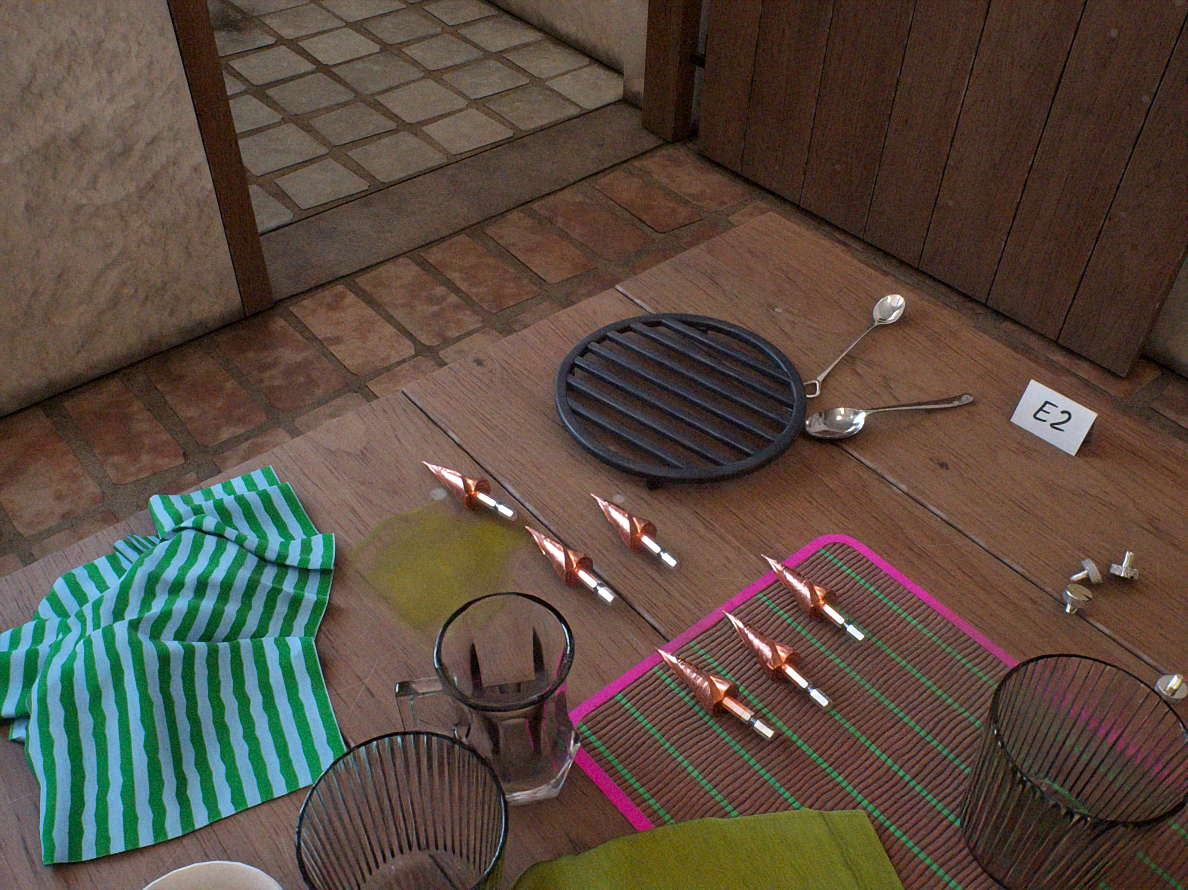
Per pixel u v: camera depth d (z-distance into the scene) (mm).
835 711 612
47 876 538
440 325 2100
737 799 572
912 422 790
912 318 880
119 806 554
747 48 2318
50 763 562
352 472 742
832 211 2346
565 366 799
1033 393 778
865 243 2337
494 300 2162
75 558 683
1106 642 654
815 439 776
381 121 2678
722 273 920
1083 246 1947
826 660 637
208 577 633
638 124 2697
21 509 1736
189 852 548
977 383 824
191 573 633
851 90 2167
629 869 534
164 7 1690
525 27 3091
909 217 2201
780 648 620
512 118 2705
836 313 883
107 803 555
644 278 913
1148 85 1738
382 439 766
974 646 646
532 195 2449
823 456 764
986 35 1903
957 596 676
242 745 590
